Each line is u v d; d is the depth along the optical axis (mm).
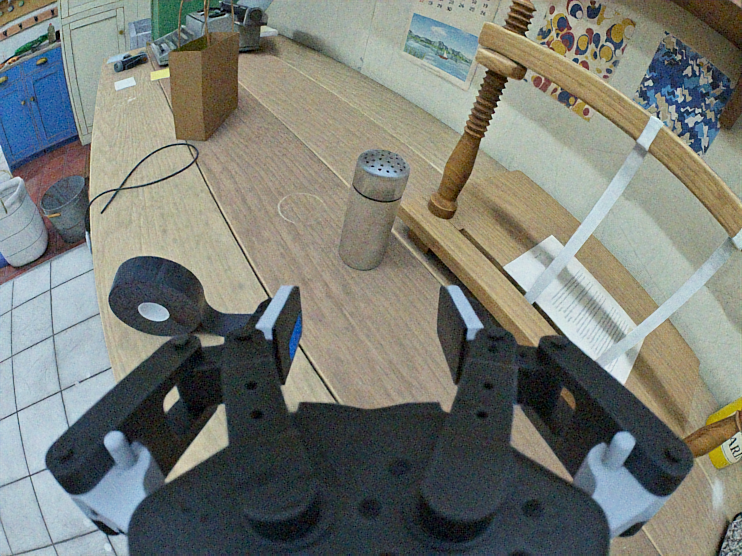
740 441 221
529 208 453
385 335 324
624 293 385
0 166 1559
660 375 304
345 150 523
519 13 206
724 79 205
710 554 164
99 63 1508
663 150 163
